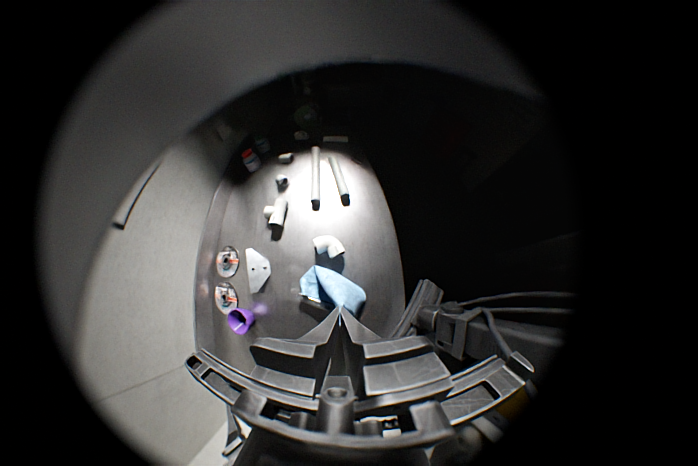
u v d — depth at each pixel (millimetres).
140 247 137
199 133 278
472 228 921
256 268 334
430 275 934
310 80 1477
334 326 69
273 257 361
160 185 186
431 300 202
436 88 782
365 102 2420
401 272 282
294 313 296
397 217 1231
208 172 371
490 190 965
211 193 402
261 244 382
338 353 236
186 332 207
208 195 387
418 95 1085
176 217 251
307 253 348
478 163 756
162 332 138
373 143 1755
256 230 403
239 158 540
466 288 646
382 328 240
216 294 340
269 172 500
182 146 227
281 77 698
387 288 276
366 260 314
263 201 443
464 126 668
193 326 237
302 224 381
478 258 774
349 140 508
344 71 1602
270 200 438
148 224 161
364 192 386
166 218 216
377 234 332
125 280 90
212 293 348
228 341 280
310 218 384
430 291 211
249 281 311
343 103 2352
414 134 1775
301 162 487
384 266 298
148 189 152
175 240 247
